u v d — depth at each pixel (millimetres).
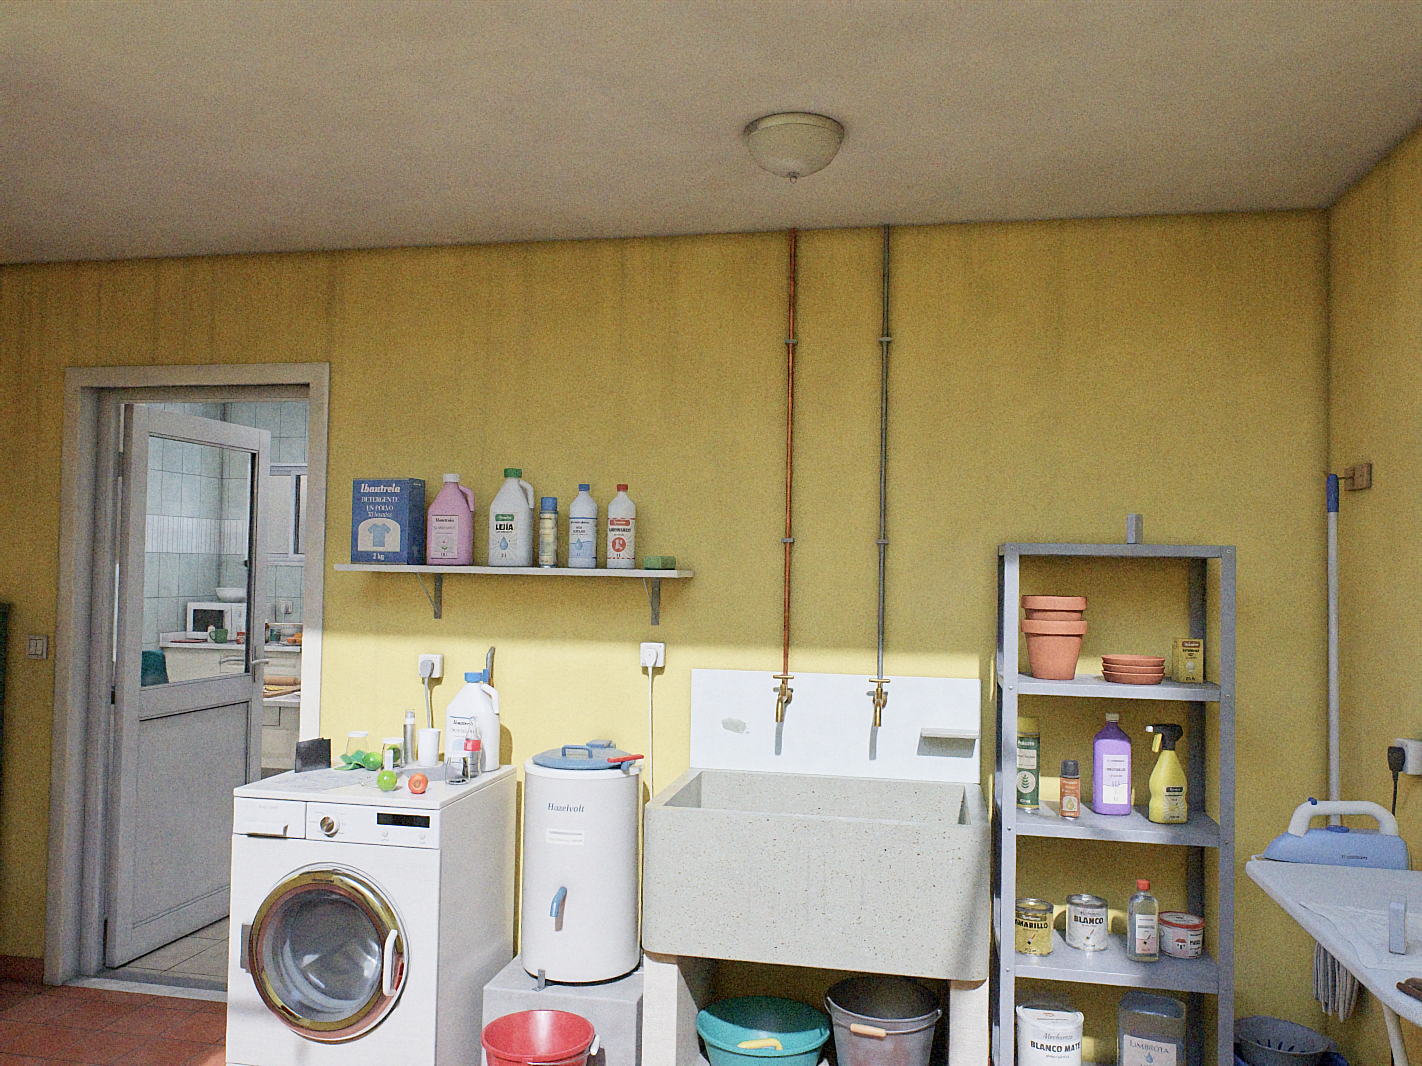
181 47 2225
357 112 2531
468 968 3054
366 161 2841
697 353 3404
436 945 2853
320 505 3627
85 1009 3575
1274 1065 2777
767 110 2478
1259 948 3038
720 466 3379
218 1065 3197
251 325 3711
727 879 2732
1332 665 2796
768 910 2709
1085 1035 3121
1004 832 2851
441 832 2872
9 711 3853
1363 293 2803
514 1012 3028
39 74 2362
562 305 3496
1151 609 3121
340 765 3339
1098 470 3160
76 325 3847
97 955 3894
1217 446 3099
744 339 3376
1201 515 3102
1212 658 3085
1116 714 2981
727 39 2149
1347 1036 2844
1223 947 2739
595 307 3474
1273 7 1990
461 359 3558
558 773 3046
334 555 3625
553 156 2782
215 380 3716
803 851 2697
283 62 2284
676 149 2720
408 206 3195
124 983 3798
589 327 3476
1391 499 2617
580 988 3048
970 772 3193
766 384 3358
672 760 3380
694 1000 3028
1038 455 3194
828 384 3321
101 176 2990
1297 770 3033
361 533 3432
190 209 3259
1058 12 2022
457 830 2970
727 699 3340
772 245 3368
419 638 3557
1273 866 2260
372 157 2812
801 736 3293
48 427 3856
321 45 2205
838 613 3294
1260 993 3035
